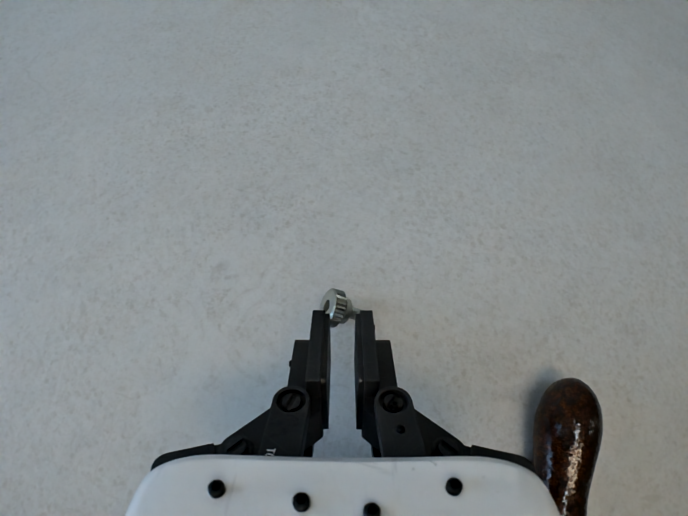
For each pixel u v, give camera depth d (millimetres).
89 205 197
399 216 209
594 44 308
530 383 175
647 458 162
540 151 240
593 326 190
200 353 169
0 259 178
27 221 189
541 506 71
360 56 265
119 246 188
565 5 335
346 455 156
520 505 72
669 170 247
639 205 229
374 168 221
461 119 245
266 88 243
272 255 193
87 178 204
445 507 72
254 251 193
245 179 211
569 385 152
